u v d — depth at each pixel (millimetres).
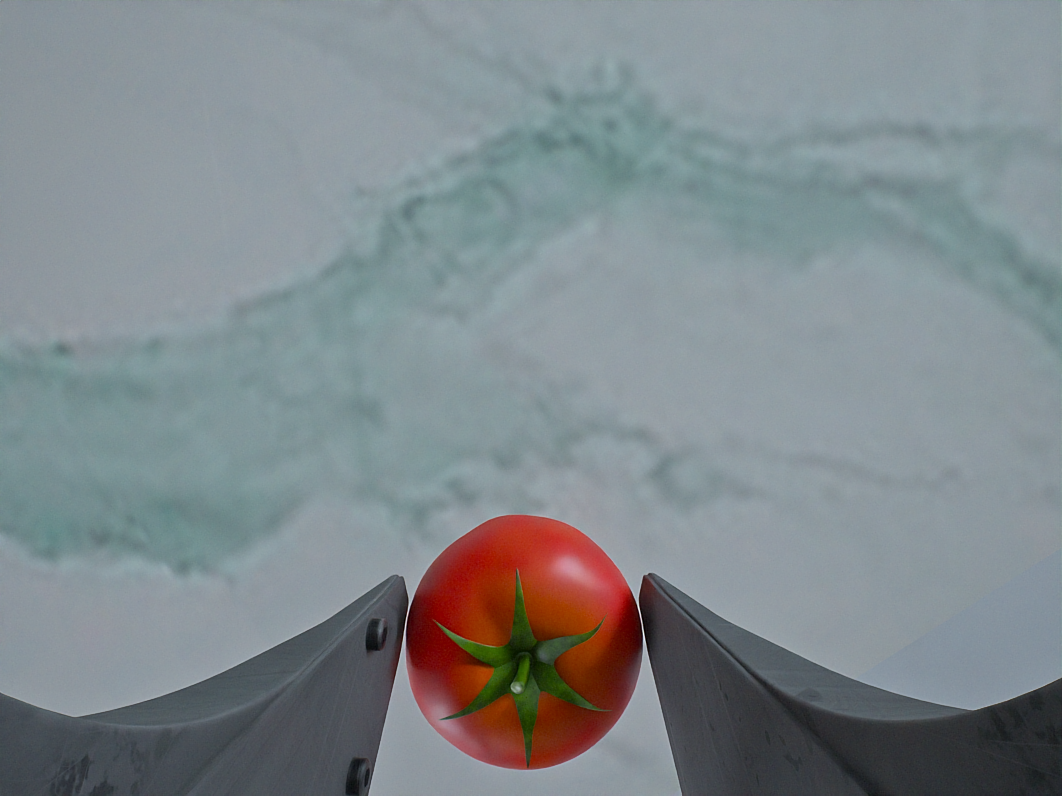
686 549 214
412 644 133
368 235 221
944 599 207
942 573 207
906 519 207
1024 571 206
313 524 226
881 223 206
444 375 220
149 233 228
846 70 205
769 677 80
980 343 204
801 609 211
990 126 202
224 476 228
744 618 213
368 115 220
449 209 218
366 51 219
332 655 94
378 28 219
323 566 226
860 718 58
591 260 214
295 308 224
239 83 224
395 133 219
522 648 130
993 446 204
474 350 219
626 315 214
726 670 89
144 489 231
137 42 227
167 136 227
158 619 232
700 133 210
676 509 214
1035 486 204
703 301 211
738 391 211
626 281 214
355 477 224
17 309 234
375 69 219
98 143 229
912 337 206
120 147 228
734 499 212
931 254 205
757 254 209
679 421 213
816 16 206
